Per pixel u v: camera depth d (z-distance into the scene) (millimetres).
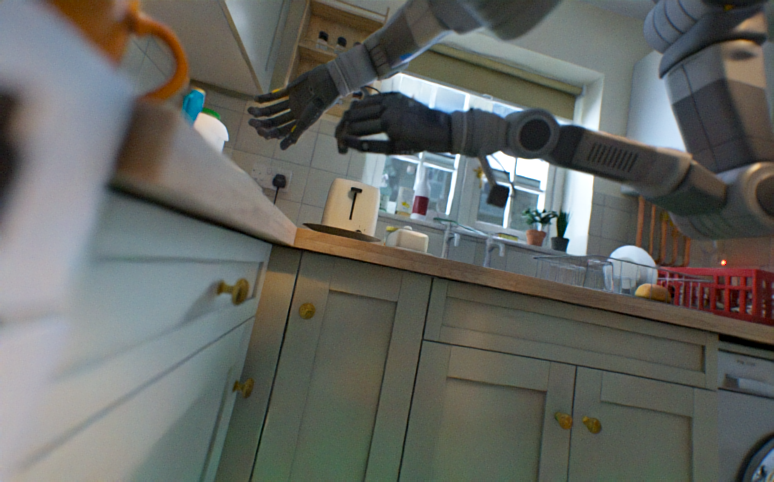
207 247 315
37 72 101
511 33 282
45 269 117
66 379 174
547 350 746
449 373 700
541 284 719
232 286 373
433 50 1574
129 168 145
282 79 1301
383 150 391
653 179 406
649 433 775
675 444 784
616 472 750
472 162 1616
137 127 147
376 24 1329
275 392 635
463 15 320
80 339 187
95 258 183
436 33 374
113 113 131
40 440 168
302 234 640
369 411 670
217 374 441
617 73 1599
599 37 1604
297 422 636
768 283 953
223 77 1129
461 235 1352
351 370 673
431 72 1575
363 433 663
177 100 1174
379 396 675
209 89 1246
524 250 1396
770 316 939
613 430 760
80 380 184
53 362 122
